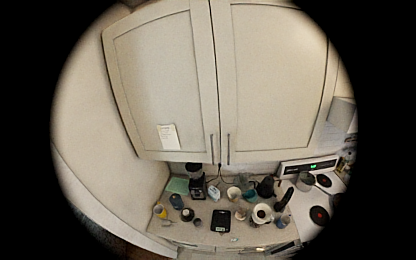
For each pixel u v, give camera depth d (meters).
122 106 0.499
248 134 0.490
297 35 0.269
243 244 0.507
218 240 0.555
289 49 0.302
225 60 0.358
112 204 0.427
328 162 0.764
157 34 0.339
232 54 0.344
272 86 0.380
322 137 0.729
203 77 0.397
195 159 0.591
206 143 0.533
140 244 0.509
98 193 0.367
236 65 0.367
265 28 0.285
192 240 0.568
